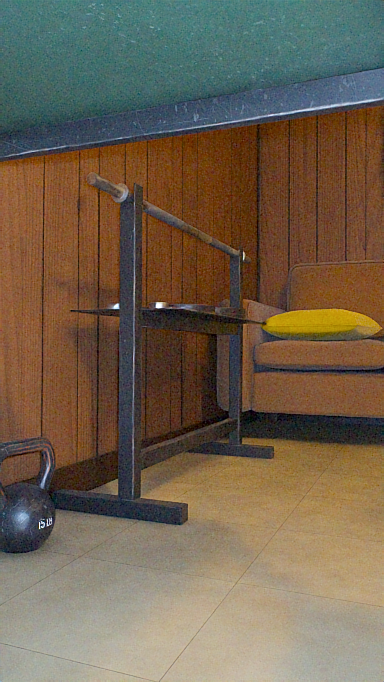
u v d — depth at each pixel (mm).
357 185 2991
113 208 1684
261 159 3189
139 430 1317
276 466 1879
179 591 906
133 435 1291
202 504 1414
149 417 1909
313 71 621
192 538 1160
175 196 2113
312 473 1776
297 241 3106
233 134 2774
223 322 1900
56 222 1419
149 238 1909
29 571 984
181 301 2166
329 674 677
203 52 583
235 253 2044
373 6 503
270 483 1640
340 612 837
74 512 1339
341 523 1266
